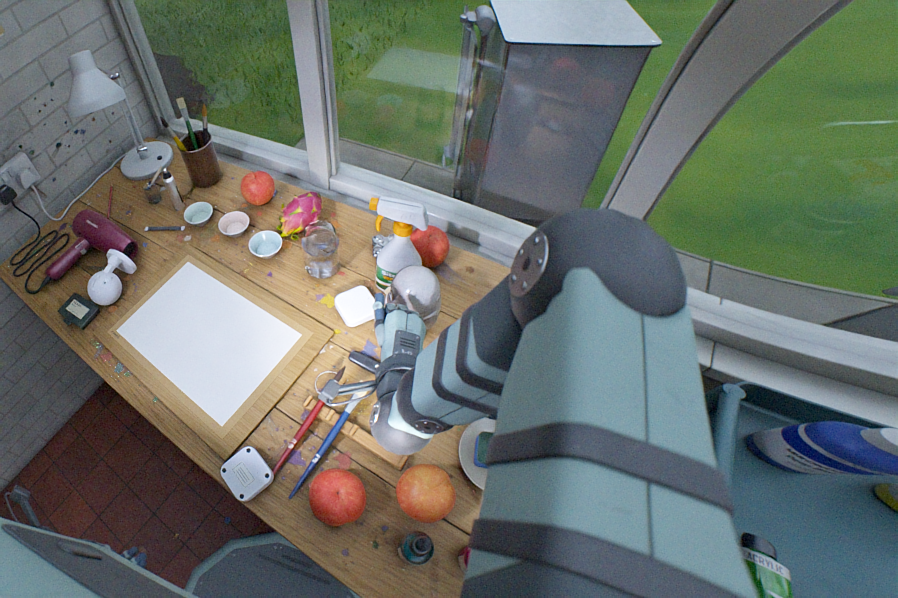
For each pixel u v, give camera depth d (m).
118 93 0.908
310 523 0.621
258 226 1.041
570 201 1.496
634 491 0.134
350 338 0.798
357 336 0.797
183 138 1.141
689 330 0.161
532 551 0.139
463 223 0.896
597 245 0.183
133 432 1.641
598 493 0.136
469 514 0.562
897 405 0.527
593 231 0.188
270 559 1.044
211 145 1.107
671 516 0.129
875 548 0.431
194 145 1.148
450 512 0.572
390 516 0.595
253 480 0.664
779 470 0.474
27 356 1.464
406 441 0.425
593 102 1.185
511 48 1.176
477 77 1.427
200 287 0.960
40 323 1.453
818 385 0.551
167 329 0.913
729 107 0.438
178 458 1.531
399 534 0.575
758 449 0.482
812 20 0.363
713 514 0.129
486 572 0.162
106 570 0.256
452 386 0.308
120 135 1.393
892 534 0.435
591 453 0.142
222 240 1.044
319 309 0.856
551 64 1.158
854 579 0.420
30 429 1.605
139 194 1.245
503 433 0.197
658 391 0.150
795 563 0.430
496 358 0.261
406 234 0.705
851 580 0.420
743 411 0.517
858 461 0.418
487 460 0.200
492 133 1.419
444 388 0.316
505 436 0.192
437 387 0.324
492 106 1.418
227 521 1.349
